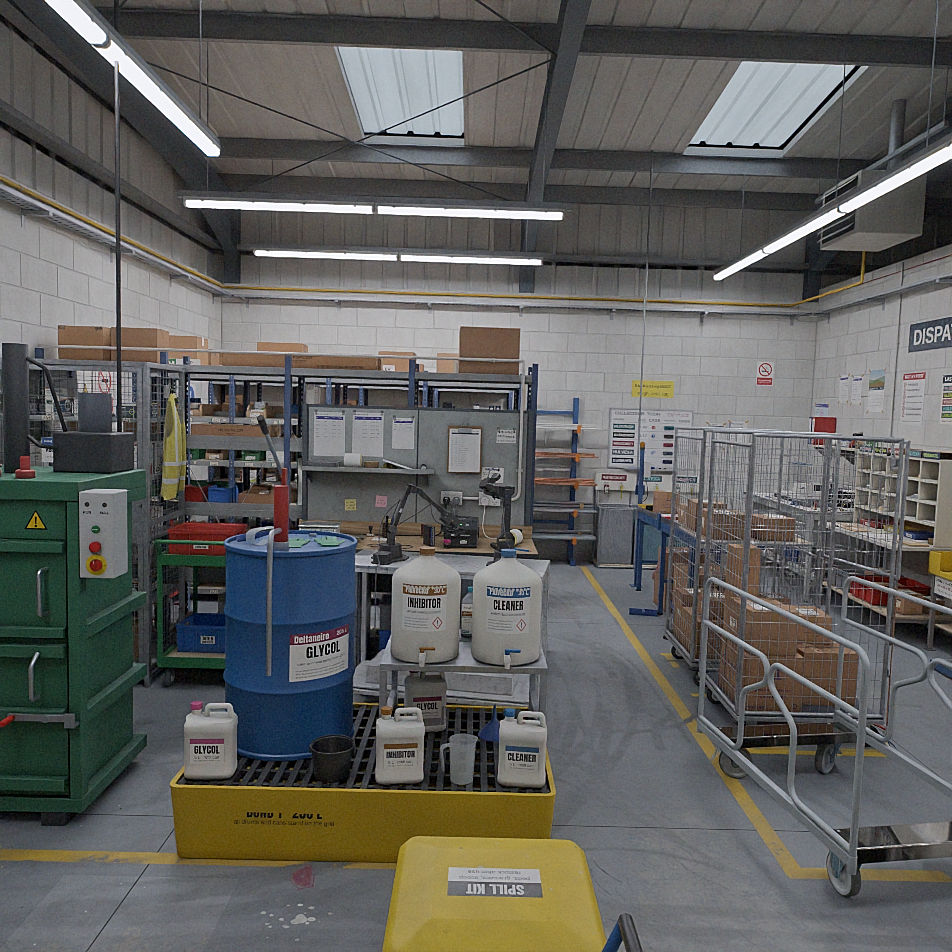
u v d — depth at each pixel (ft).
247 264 30.144
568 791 12.028
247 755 10.657
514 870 5.640
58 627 10.422
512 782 10.047
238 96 21.289
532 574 11.034
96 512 10.268
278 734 10.584
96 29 10.742
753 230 30.235
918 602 11.457
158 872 9.649
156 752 12.927
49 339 17.844
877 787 12.470
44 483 10.229
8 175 16.895
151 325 23.418
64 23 17.443
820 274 29.930
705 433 16.154
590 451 30.400
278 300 29.802
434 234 30.123
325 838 9.927
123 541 10.595
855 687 14.312
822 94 22.218
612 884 9.688
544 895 5.361
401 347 30.009
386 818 9.893
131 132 22.758
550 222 30.131
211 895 9.231
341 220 30.101
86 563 10.320
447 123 24.719
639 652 19.148
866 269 29.976
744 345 30.123
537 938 4.957
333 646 10.847
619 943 4.175
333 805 9.860
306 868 9.817
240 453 23.830
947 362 21.700
